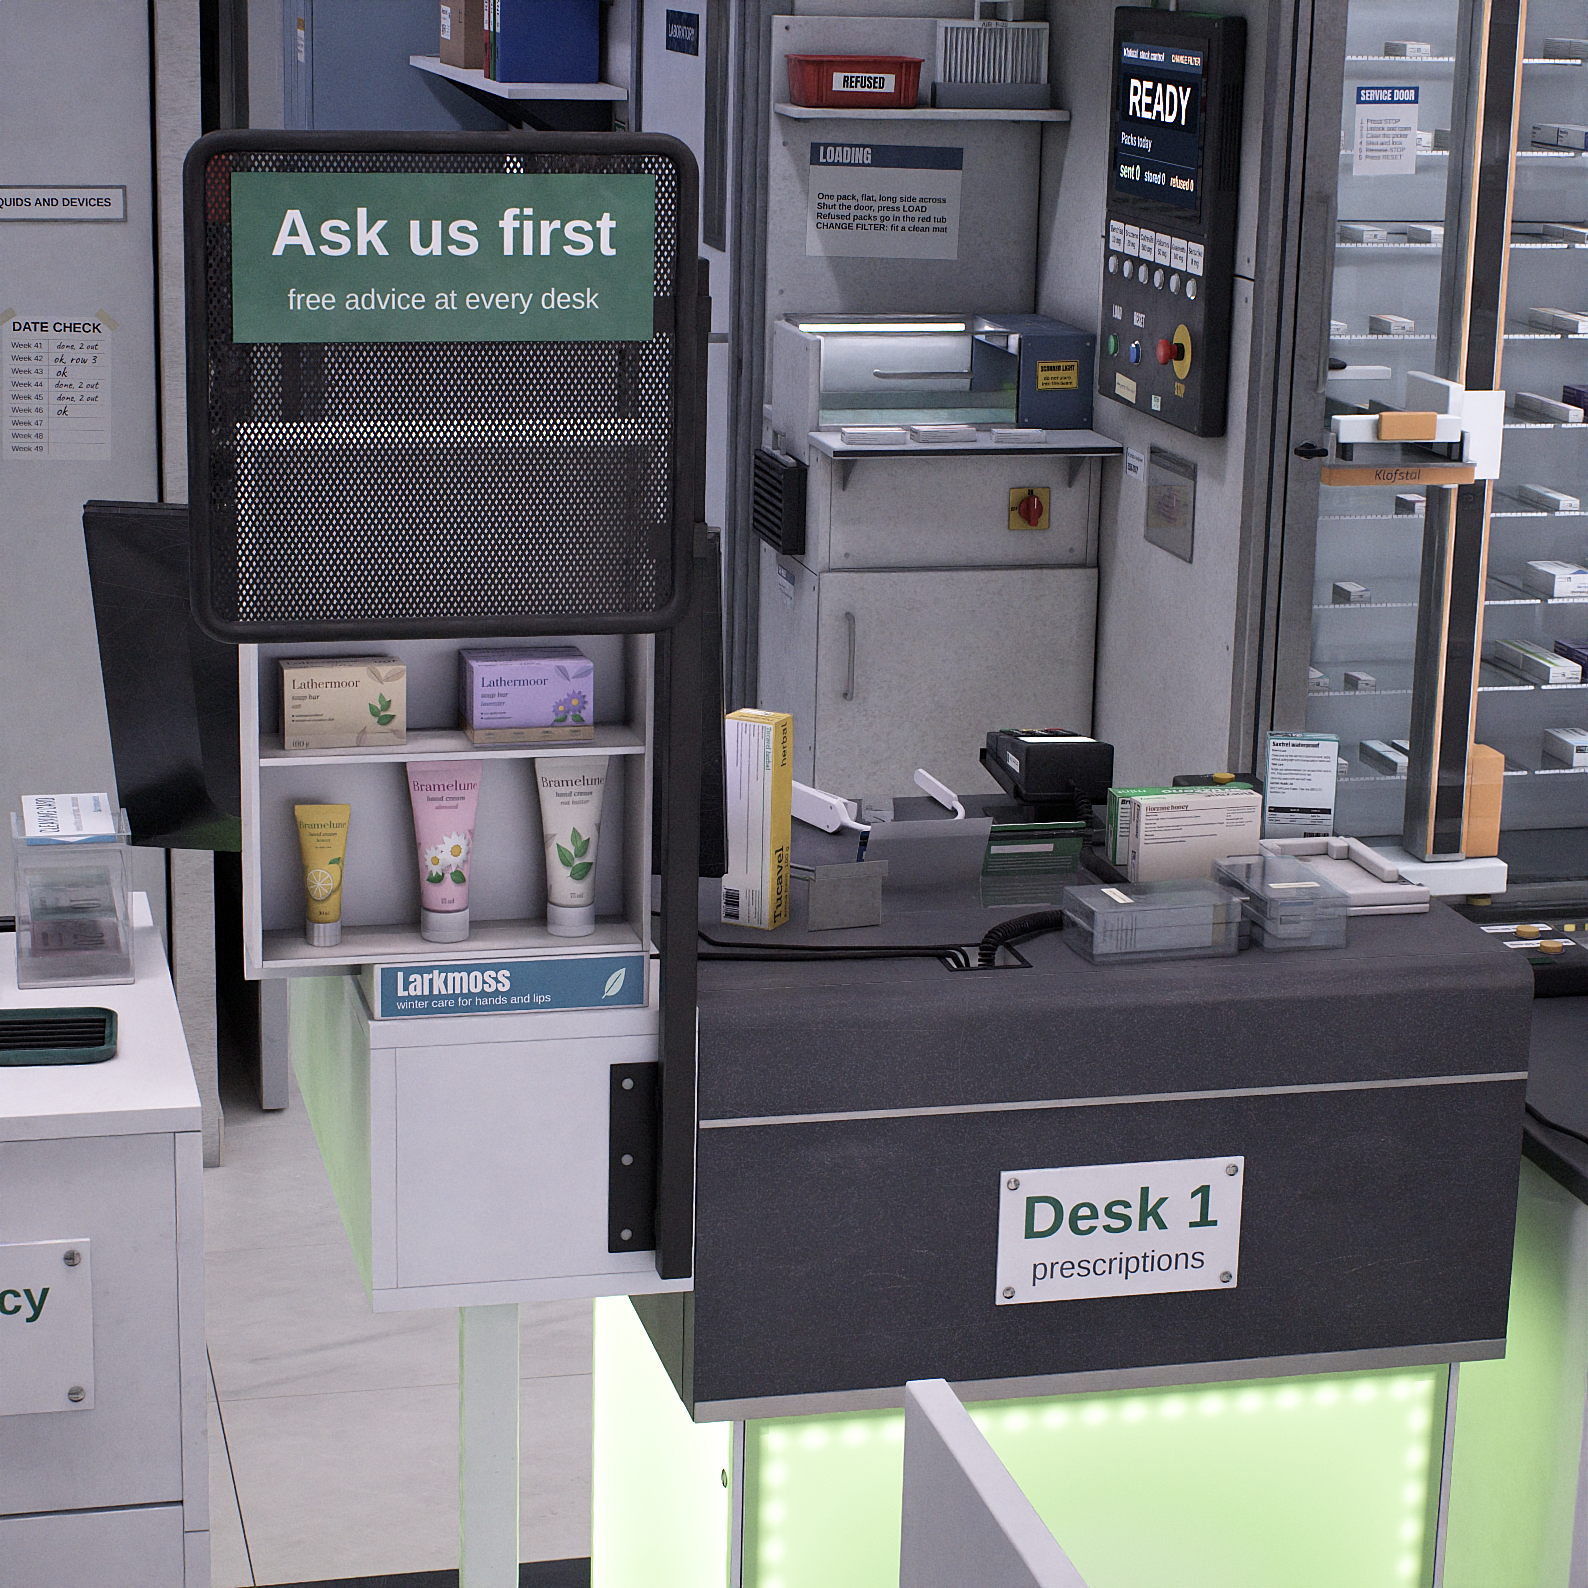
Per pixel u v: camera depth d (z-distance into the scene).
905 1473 1.355
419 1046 2.578
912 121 6.201
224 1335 4.515
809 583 5.993
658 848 2.771
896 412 6.203
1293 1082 2.756
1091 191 6.015
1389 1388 2.856
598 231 2.405
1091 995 2.700
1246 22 5.283
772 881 2.817
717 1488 2.790
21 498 4.894
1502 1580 3.026
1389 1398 2.859
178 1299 2.508
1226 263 5.362
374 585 2.433
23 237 4.808
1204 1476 2.835
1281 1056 2.748
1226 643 5.463
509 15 7.586
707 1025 2.627
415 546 2.433
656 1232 2.635
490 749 2.545
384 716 2.541
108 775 5.019
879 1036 2.662
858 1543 2.775
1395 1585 2.905
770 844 2.808
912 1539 1.349
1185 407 5.473
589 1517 4.030
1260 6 5.225
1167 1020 2.716
